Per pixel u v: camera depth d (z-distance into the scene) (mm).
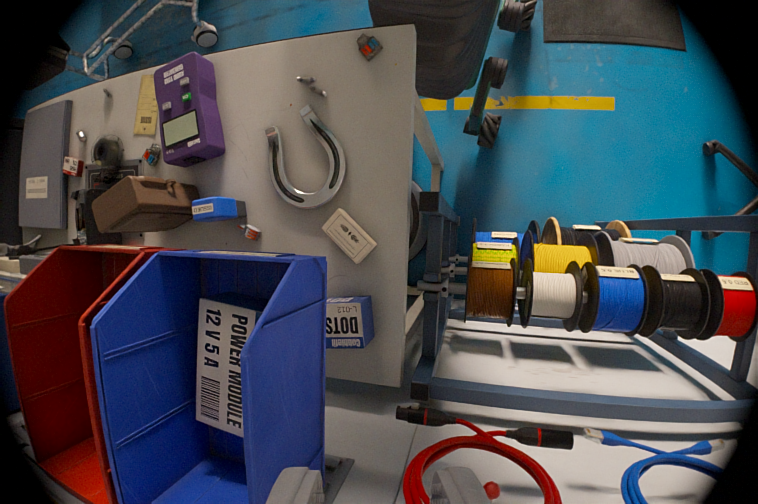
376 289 532
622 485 265
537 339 899
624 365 713
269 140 540
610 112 1172
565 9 1161
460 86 925
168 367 320
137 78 611
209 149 538
